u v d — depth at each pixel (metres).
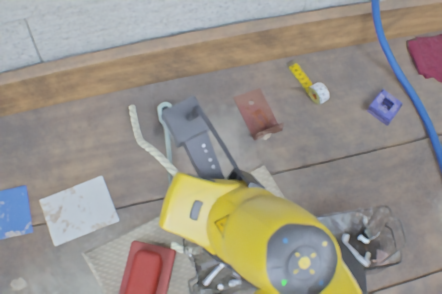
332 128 1.013
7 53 0.915
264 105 1.024
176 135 0.661
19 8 0.830
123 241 0.919
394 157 0.993
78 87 0.989
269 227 0.532
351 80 1.054
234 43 0.988
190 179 0.639
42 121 1.005
